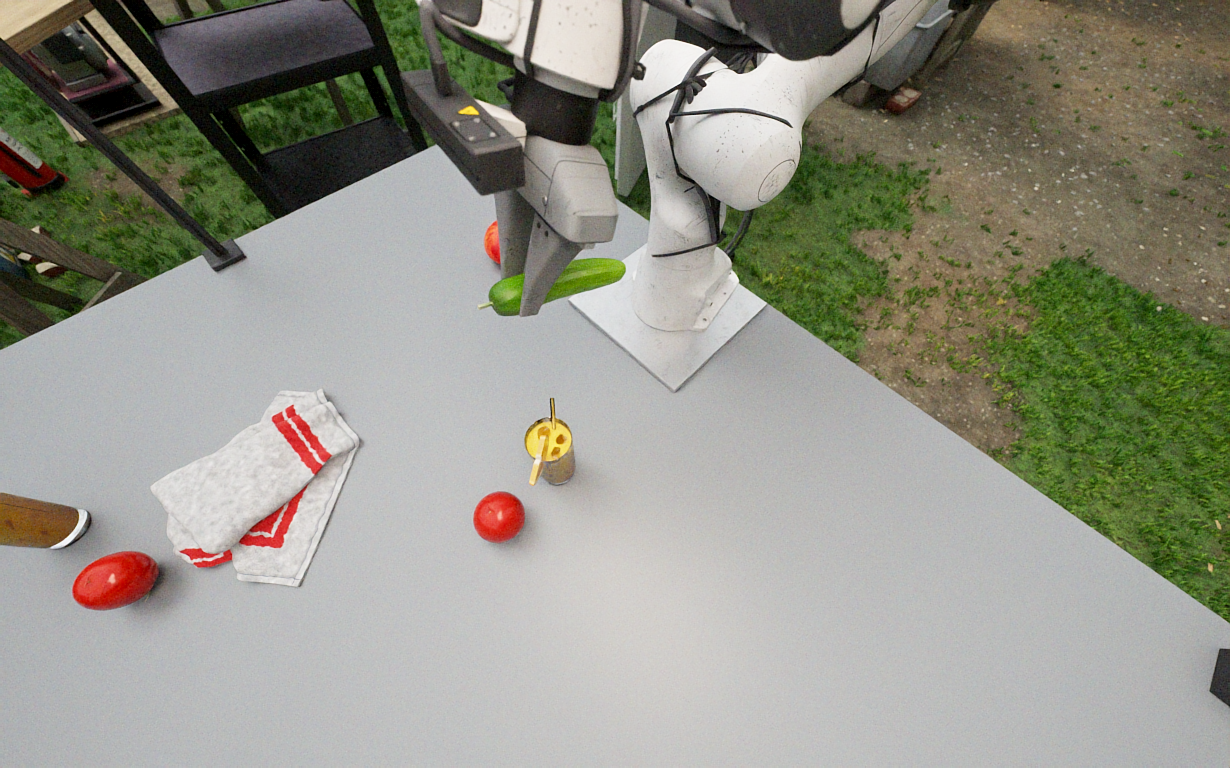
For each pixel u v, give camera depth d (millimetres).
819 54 247
